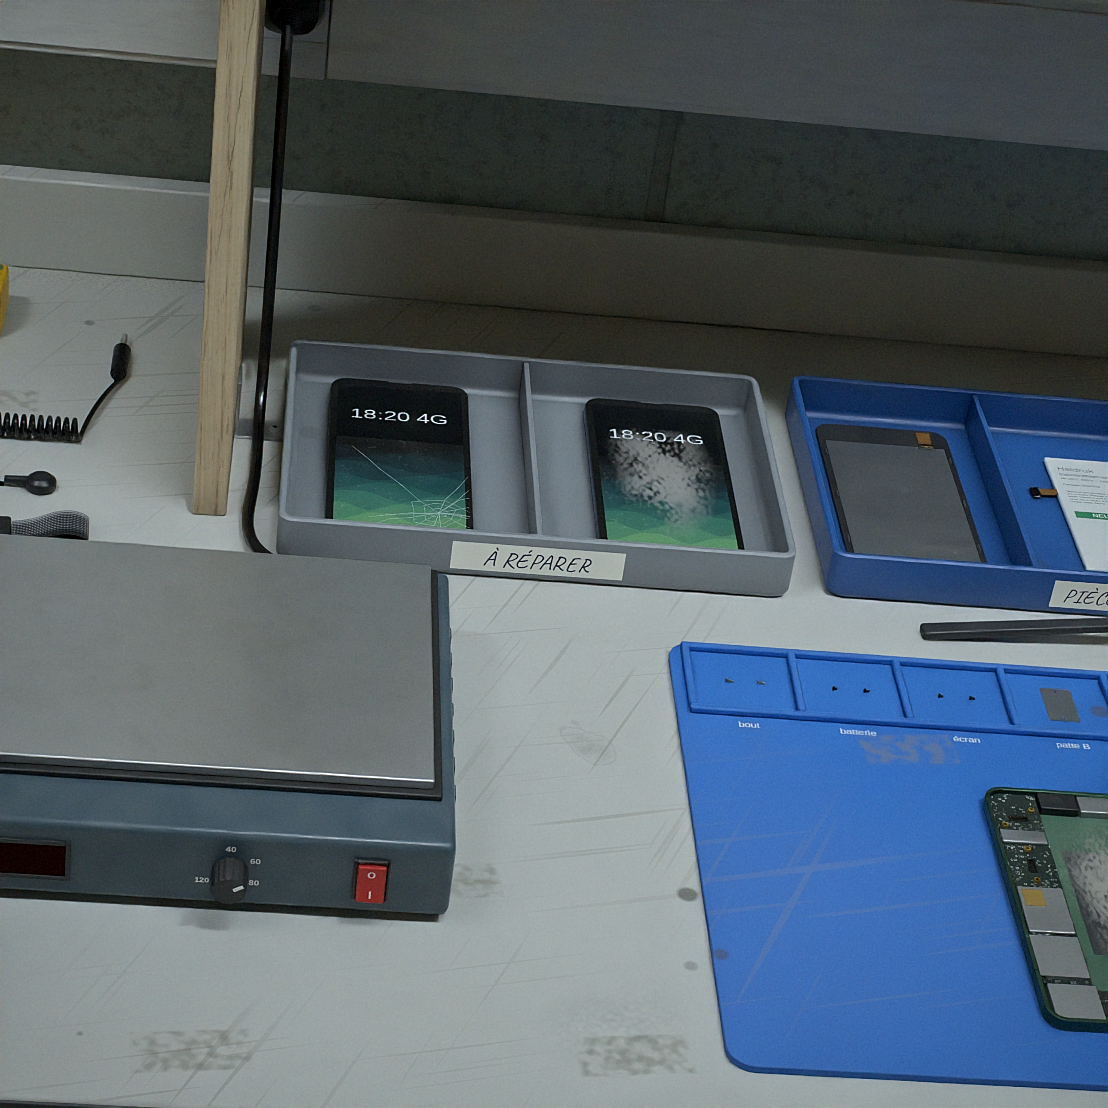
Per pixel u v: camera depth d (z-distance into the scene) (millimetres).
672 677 1315
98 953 1106
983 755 1291
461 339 1584
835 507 1465
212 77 1551
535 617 1350
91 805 1117
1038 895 1198
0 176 1558
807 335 1642
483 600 1357
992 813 1241
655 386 1530
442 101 1566
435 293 1615
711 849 1206
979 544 1450
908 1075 1099
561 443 1489
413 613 1249
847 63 1504
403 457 1439
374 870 1122
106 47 1477
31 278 1582
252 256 1595
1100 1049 1125
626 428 1493
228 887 1110
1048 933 1179
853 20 1490
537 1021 1104
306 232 1587
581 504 1438
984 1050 1116
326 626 1232
